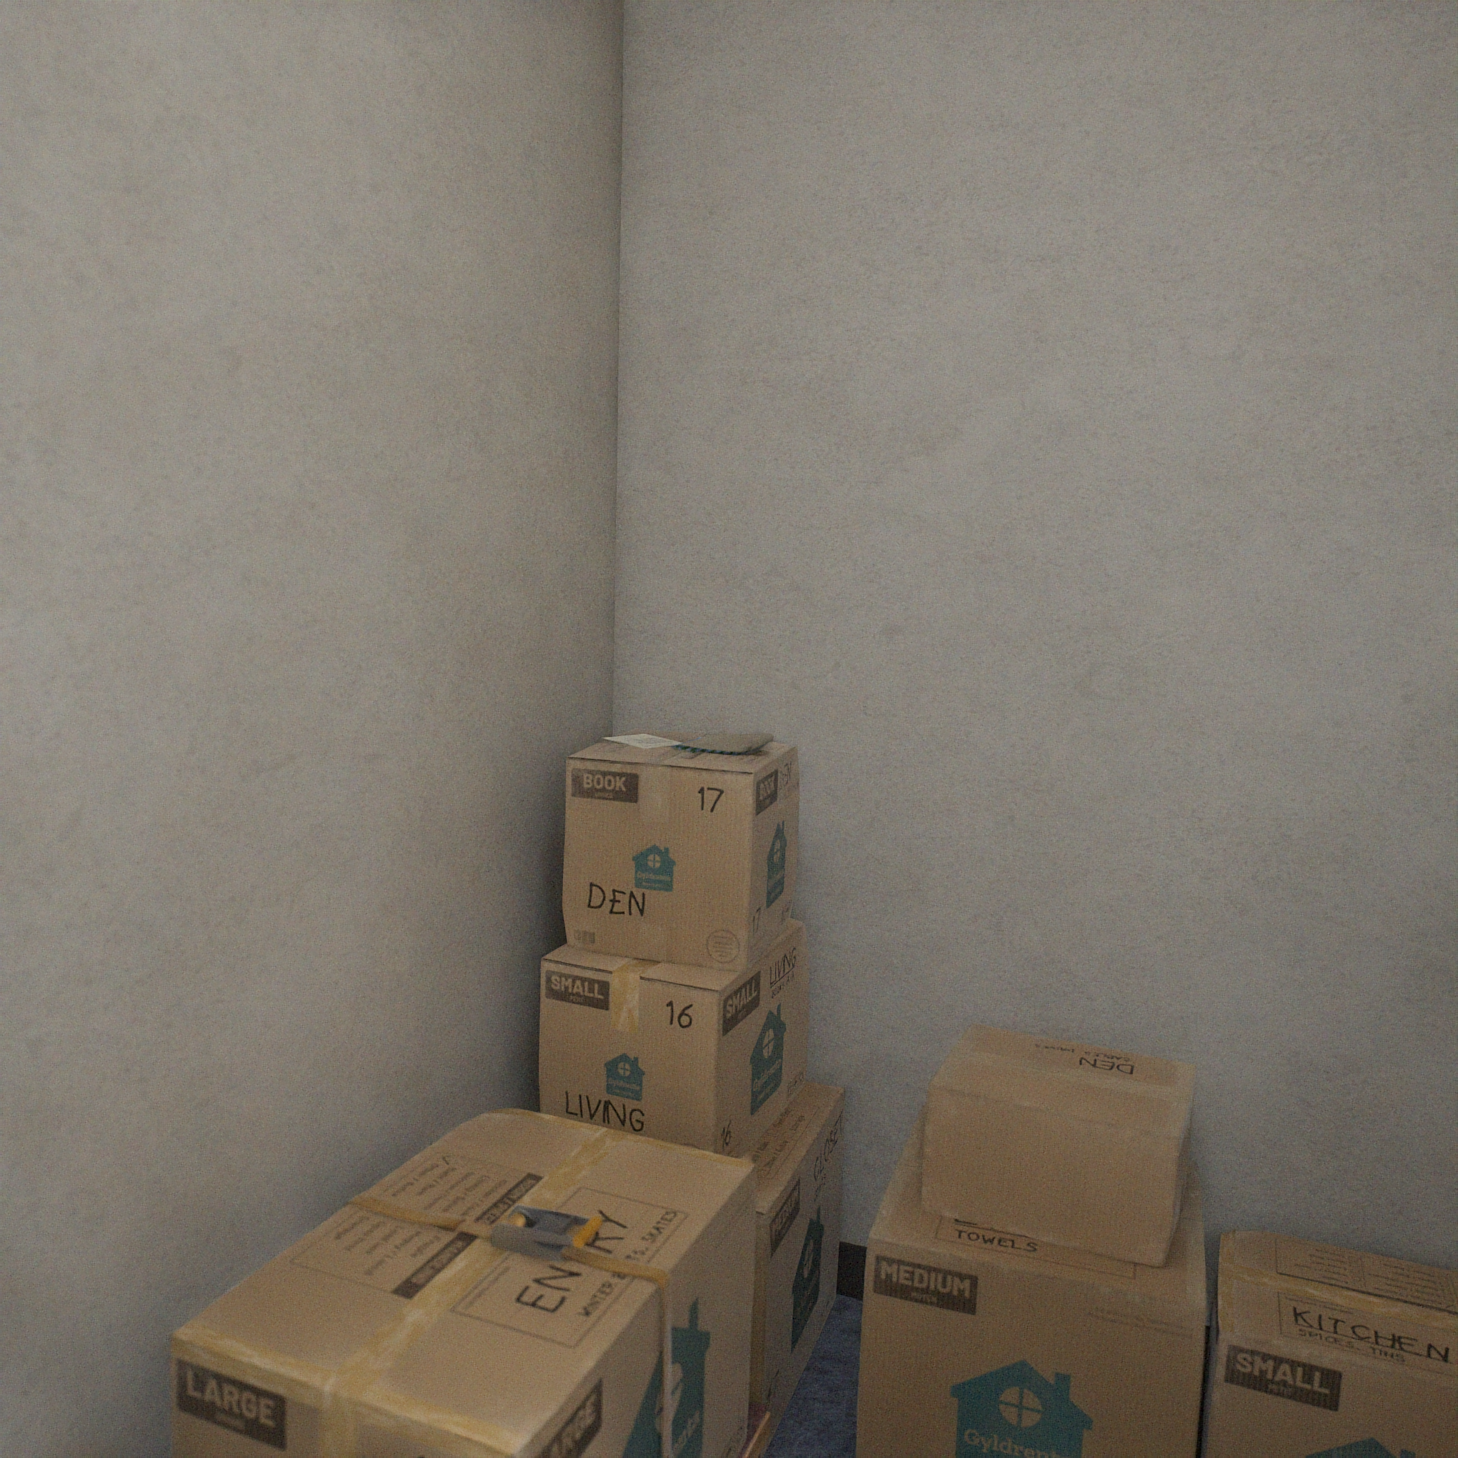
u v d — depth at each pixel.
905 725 2.240
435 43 1.737
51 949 1.267
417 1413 1.252
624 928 2.044
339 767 1.669
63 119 1.204
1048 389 2.081
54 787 1.255
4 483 1.176
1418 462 1.911
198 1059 1.472
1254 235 1.947
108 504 1.288
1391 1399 1.750
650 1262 1.517
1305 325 1.939
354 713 1.690
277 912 1.579
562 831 2.280
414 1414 1.250
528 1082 2.238
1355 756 1.995
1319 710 2.004
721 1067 1.949
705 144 2.225
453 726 1.917
